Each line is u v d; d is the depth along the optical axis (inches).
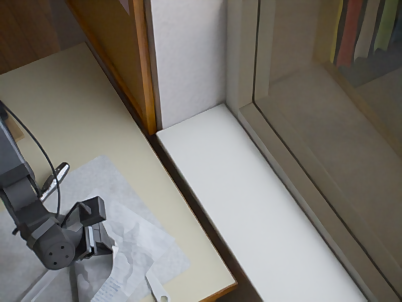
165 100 66.43
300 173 64.97
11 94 73.03
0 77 74.21
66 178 67.59
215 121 69.71
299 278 61.01
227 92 69.51
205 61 65.20
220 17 61.93
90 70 74.60
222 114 70.15
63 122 71.13
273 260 61.91
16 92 73.16
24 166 53.04
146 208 65.82
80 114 71.63
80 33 85.15
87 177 67.63
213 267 62.78
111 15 67.23
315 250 62.37
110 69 74.49
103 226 58.79
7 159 53.02
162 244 63.82
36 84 73.69
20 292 61.60
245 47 62.76
